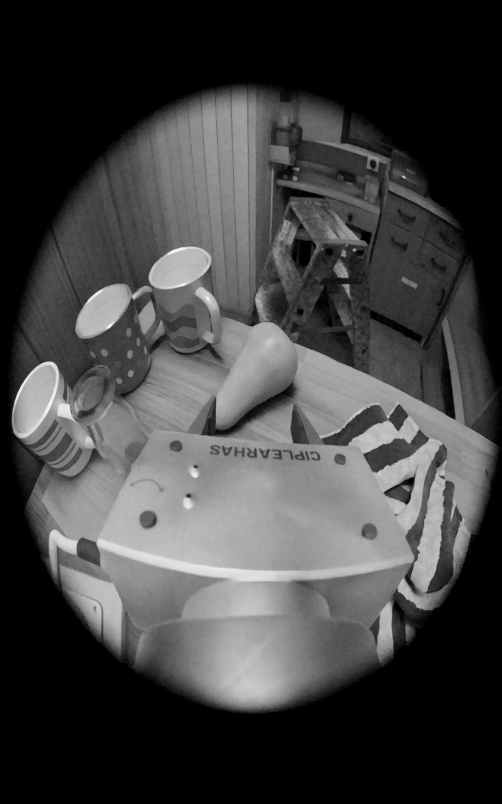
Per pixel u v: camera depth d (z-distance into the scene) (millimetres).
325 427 278
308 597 60
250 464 104
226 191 1141
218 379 312
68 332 269
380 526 77
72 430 218
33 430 167
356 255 795
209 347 338
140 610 73
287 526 78
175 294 260
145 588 66
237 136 902
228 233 1327
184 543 68
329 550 70
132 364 280
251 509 83
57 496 229
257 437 274
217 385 307
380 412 247
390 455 218
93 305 264
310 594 61
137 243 1608
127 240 1622
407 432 267
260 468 103
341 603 69
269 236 1484
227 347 338
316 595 63
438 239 1043
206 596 60
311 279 854
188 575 62
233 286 1589
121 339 248
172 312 278
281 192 1436
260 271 1523
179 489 87
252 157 960
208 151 1001
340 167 1374
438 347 1290
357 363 1251
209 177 1111
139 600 70
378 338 1633
